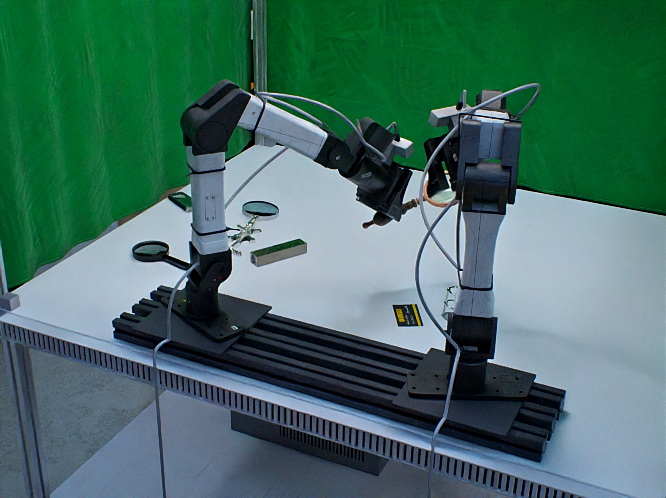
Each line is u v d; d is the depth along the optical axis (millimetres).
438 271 2090
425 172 1618
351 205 2416
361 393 1596
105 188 2229
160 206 2389
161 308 1826
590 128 2405
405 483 2280
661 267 2128
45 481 2136
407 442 1541
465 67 2485
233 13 2568
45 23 1926
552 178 2494
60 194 2075
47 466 2666
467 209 1432
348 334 1762
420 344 1811
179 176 2498
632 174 2399
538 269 2108
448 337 1535
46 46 1940
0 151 1869
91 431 2815
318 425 1611
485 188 1410
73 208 2140
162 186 2452
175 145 2454
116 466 2318
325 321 1884
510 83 2445
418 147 2635
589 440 1549
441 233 2272
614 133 2384
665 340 1841
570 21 2317
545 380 1707
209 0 2458
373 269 2093
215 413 2523
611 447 1534
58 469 2655
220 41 2549
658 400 1656
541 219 2358
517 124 1422
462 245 2213
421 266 2111
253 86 2894
